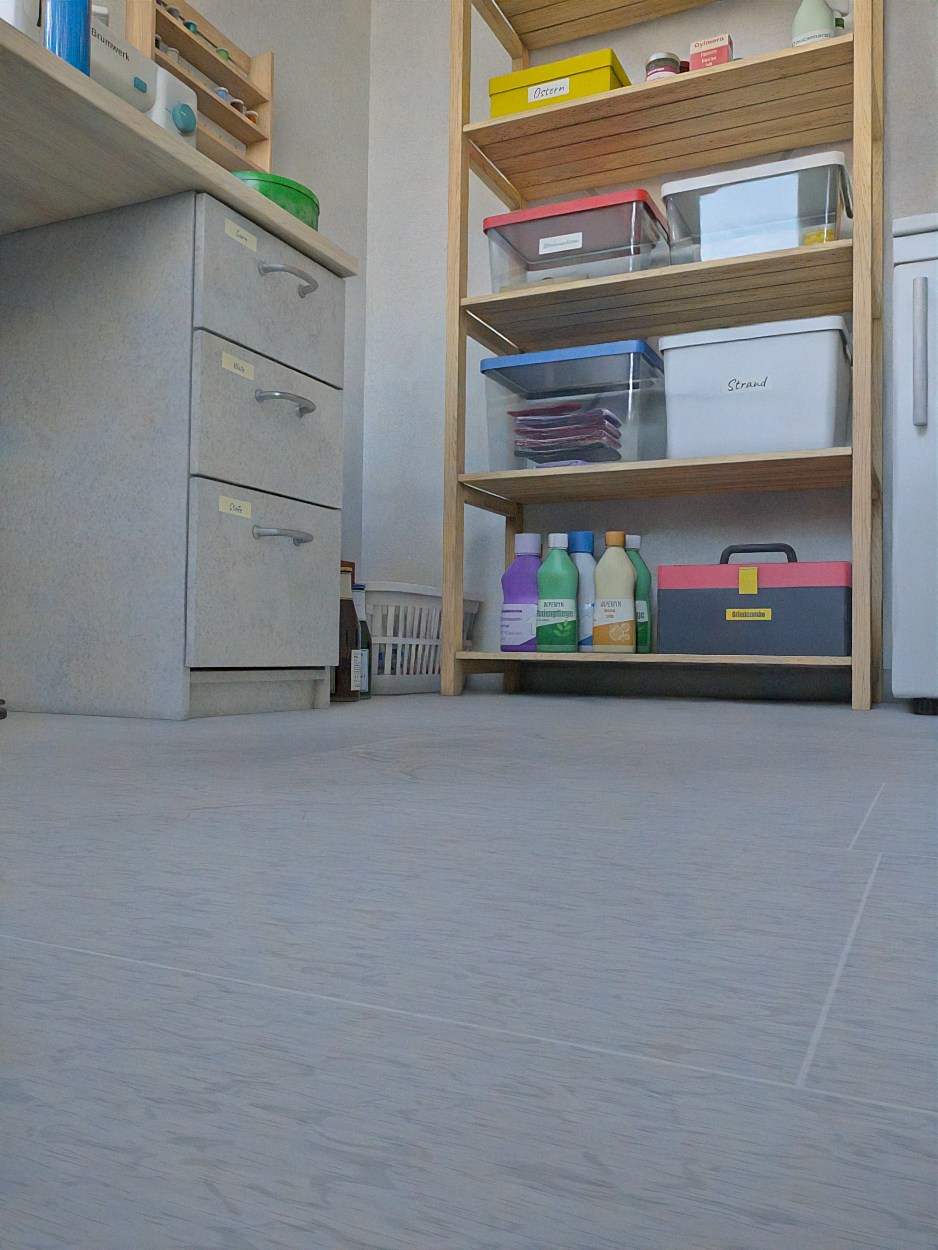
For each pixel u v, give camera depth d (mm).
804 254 1963
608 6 2462
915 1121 209
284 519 1525
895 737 1238
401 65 2847
